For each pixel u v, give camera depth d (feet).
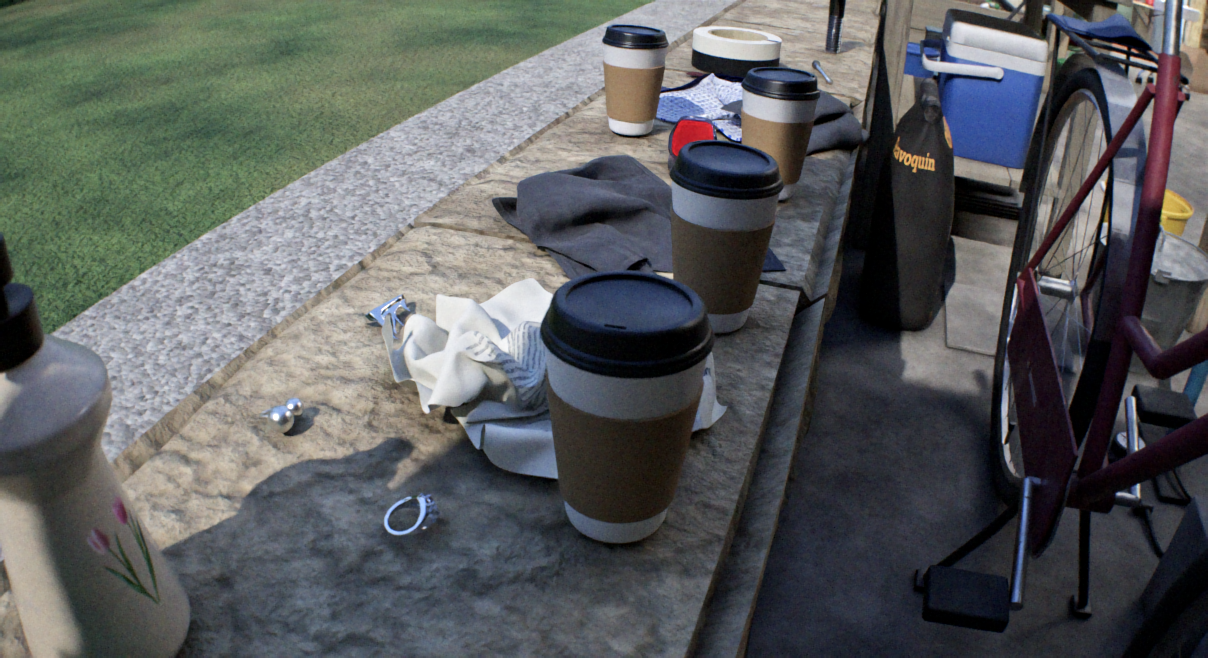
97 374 0.812
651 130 2.993
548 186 2.151
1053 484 2.786
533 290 1.843
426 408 1.424
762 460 1.495
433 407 1.402
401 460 1.375
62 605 0.807
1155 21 23.199
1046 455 2.970
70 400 0.758
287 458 1.355
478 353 1.445
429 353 1.572
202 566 1.122
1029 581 3.801
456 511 1.280
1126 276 2.757
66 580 0.802
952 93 6.616
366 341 1.682
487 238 2.142
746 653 3.112
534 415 1.484
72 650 0.826
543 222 2.085
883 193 5.615
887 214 5.585
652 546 1.238
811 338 1.810
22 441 0.706
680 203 1.662
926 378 5.422
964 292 6.477
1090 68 3.646
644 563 1.207
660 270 2.017
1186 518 3.348
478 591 1.142
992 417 4.820
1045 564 3.902
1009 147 6.648
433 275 1.951
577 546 1.231
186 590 1.077
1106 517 4.202
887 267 5.718
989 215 8.157
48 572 0.791
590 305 1.100
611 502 1.157
